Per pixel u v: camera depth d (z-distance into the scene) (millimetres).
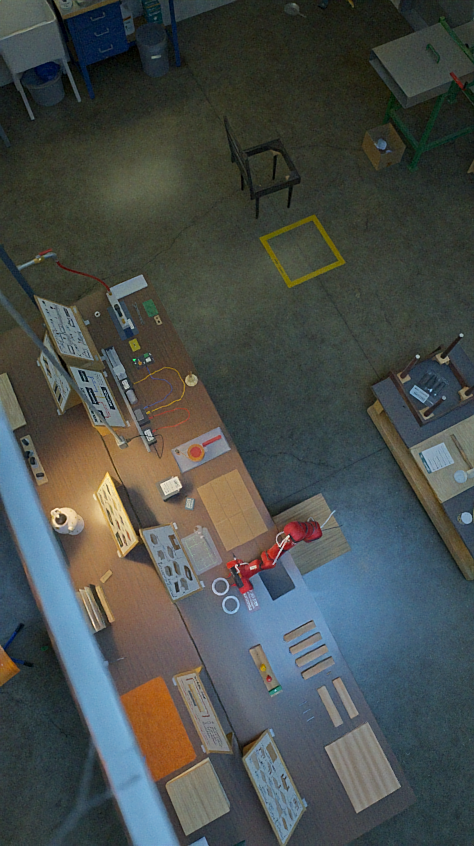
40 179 5196
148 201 5129
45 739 3826
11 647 3999
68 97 5488
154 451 3553
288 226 5057
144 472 3513
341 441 4469
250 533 3399
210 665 3185
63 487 3481
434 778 3772
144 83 5545
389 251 4988
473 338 4743
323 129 5387
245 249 4984
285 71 5601
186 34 5742
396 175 5233
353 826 2953
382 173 5239
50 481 3492
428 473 3835
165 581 3056
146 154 5286
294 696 3139
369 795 2977
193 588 3240
